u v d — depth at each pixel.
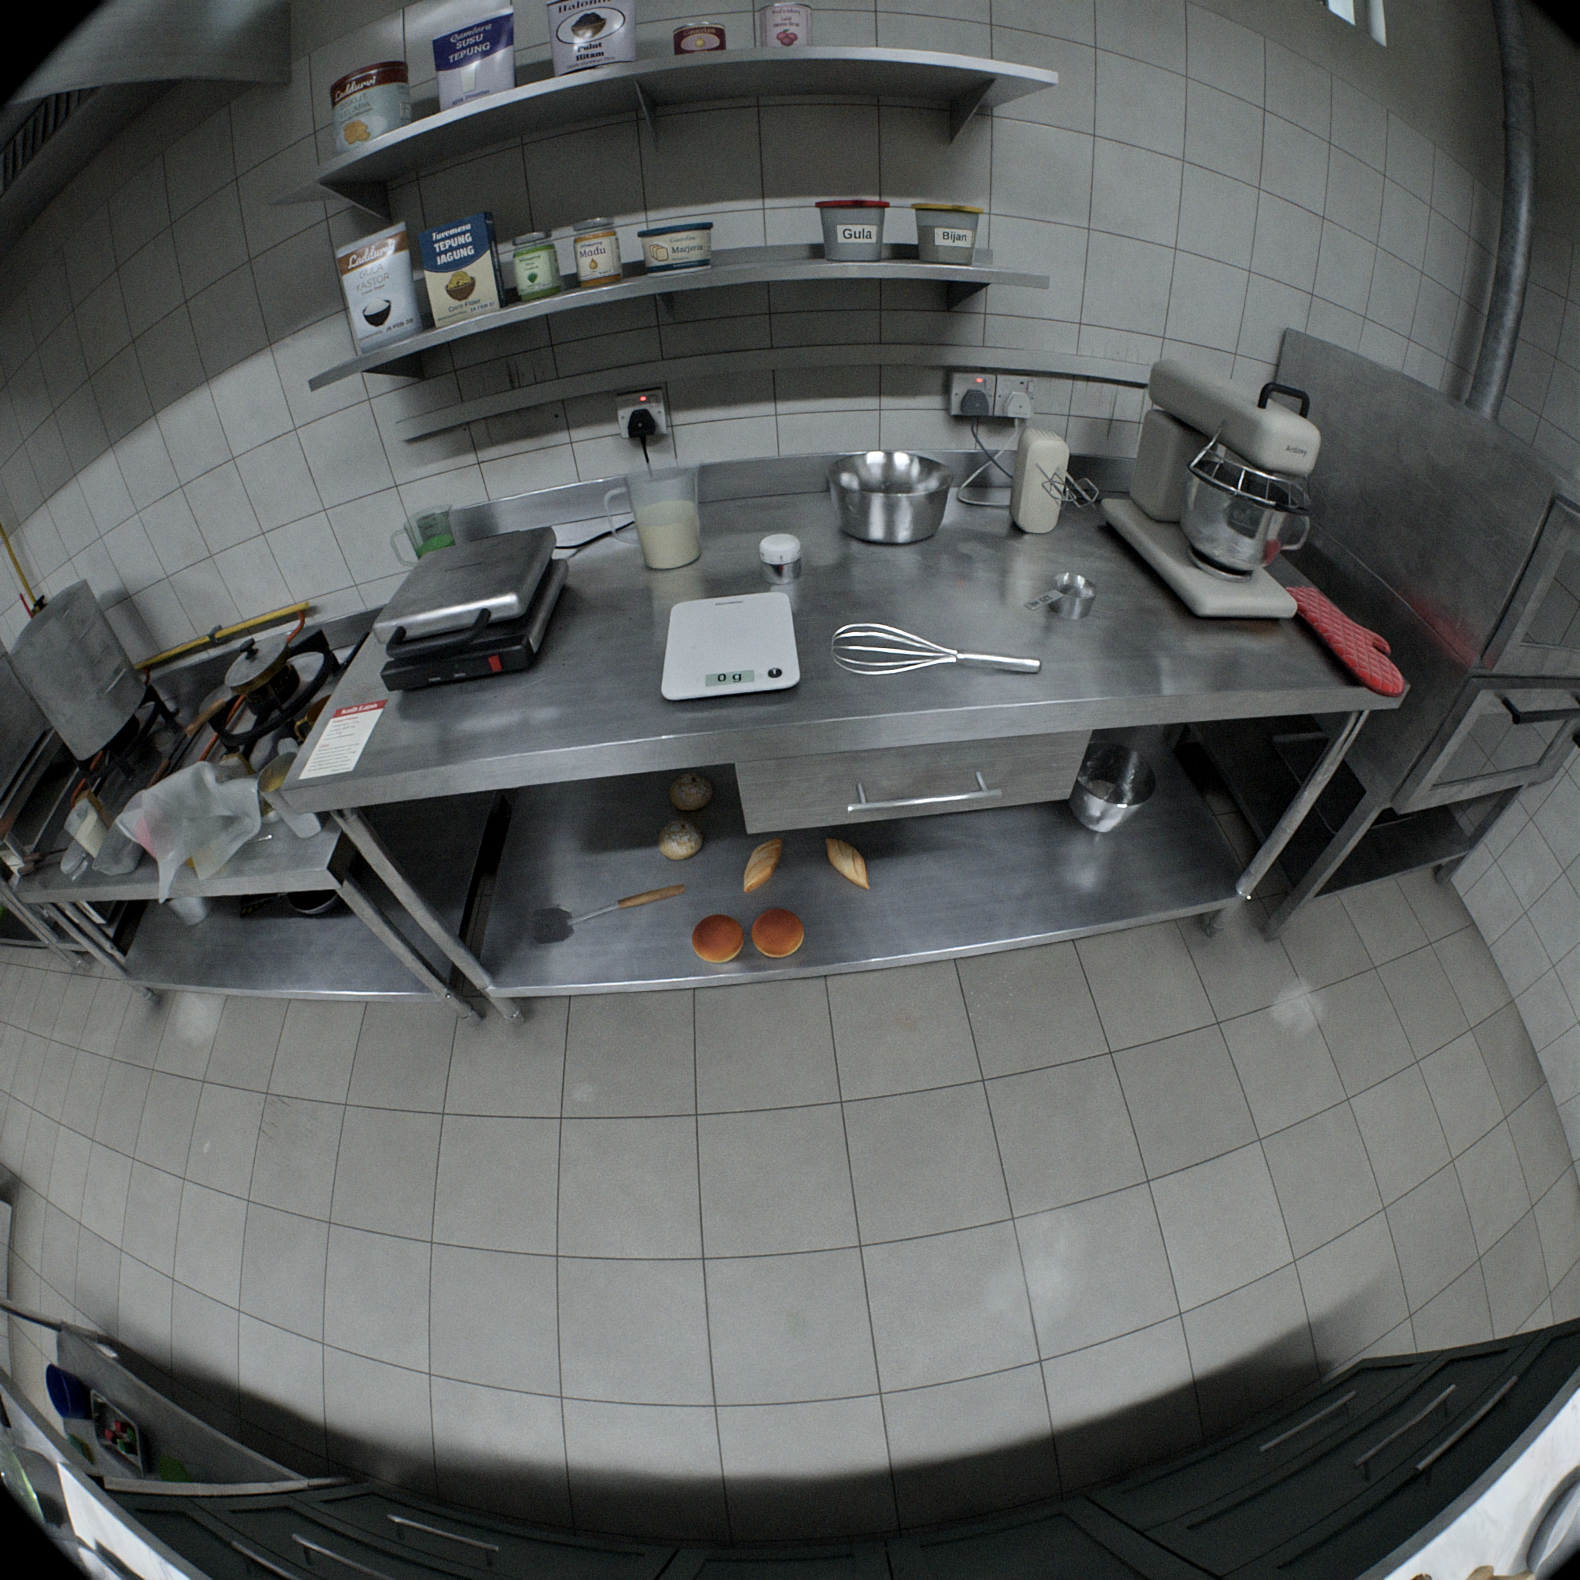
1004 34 0.545
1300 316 0.913
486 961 1.248
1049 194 0.791
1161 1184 1.063
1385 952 1.342
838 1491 0.705
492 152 0.635
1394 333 0.887
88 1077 1.055
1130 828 1.435
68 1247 0.645
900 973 1.438
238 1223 0.920
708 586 0.967
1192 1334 0.836
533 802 1.549
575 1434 0.761
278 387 0.829
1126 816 1.310
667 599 0.947
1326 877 1.203
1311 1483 0.331
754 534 1.086
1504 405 0.896
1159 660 0.821
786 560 0.931
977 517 1.121
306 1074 1.221
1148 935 1.462
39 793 1.086
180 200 0.423
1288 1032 1.244
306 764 0.742
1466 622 0.710
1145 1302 0.903
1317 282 0.842
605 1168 1.145
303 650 1.117
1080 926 1.270
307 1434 0.609
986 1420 0.787
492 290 0.726
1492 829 1.250
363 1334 0.823
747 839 1.454
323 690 1.171
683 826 1.414
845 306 0.957
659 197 0.767
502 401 0.978
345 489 1.036
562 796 1.559
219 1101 1.126
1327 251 0.779
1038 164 0.747
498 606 0.782
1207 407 0.777
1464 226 0.586
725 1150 1.178
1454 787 0.923
